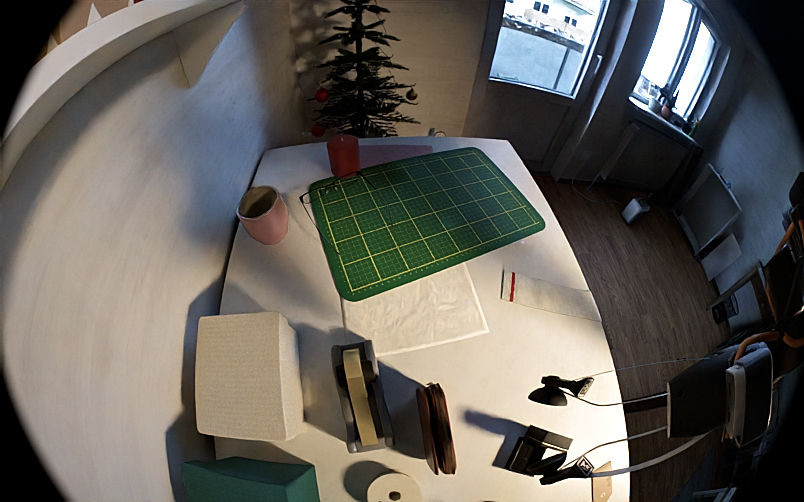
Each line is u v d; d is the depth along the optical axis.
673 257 1.474
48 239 0.063
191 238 0.333
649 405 0.355
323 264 0.436
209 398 0.225
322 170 0.565
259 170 0.565
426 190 0.538
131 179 0.188
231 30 0.336
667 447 0.673
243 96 0.478
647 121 1.181
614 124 1.260
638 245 1.499
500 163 0.618
